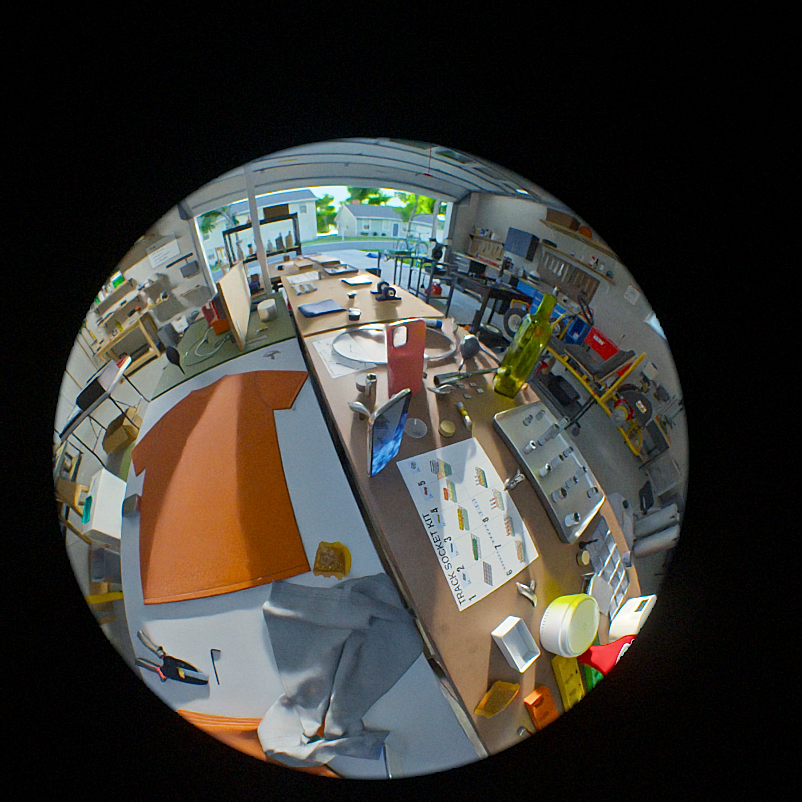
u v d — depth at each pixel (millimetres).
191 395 567
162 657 176
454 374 427
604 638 146
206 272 1967
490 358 529
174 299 1980
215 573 314
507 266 2477
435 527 291
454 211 2225
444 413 402
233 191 951
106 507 713
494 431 385
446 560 267
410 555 272
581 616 151
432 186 1604
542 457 355
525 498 313
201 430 489
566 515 286
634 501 1177
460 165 772
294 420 511
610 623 159
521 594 225
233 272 612
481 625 215
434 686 228
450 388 397
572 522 263
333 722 175
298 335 1543
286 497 407
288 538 365
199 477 417
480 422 395
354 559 357
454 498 314
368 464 284
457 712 564
